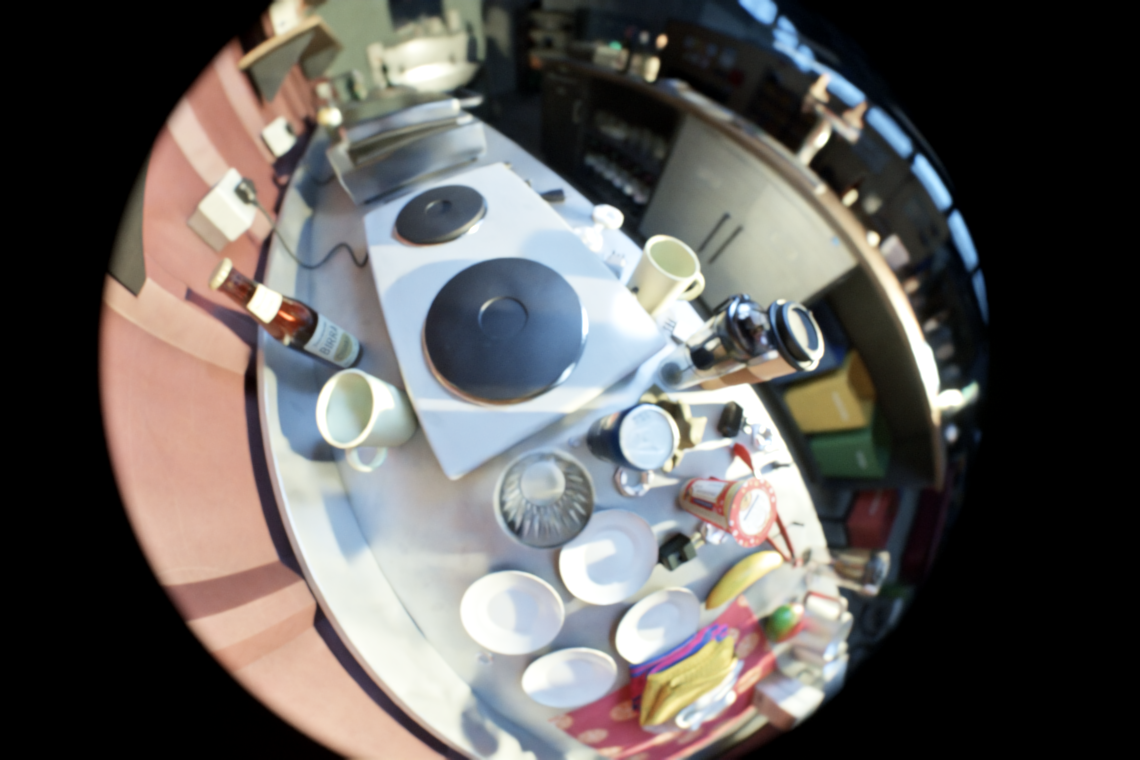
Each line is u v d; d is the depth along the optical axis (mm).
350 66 1036
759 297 1004
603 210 427
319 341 223
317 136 552
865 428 660
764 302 989
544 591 208
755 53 1540
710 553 233
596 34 2214
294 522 144
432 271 284
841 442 785
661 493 265
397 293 271
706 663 133
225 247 184
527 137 2274
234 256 206
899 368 527
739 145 683
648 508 258
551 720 126
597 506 258
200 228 120
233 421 155
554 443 284
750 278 1004
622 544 237
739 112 2793
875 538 417
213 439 118
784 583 200
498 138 568
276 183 343
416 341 249
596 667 168
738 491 172
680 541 226
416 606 196
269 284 240
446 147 429
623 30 2175
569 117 1380
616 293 284
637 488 258
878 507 495
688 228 1194
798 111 1782
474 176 369
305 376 269
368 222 321
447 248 299
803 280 746
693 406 308
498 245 304
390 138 381
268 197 310
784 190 628
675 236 1308
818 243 608
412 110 327
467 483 261
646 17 2076
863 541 497
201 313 119
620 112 1342
